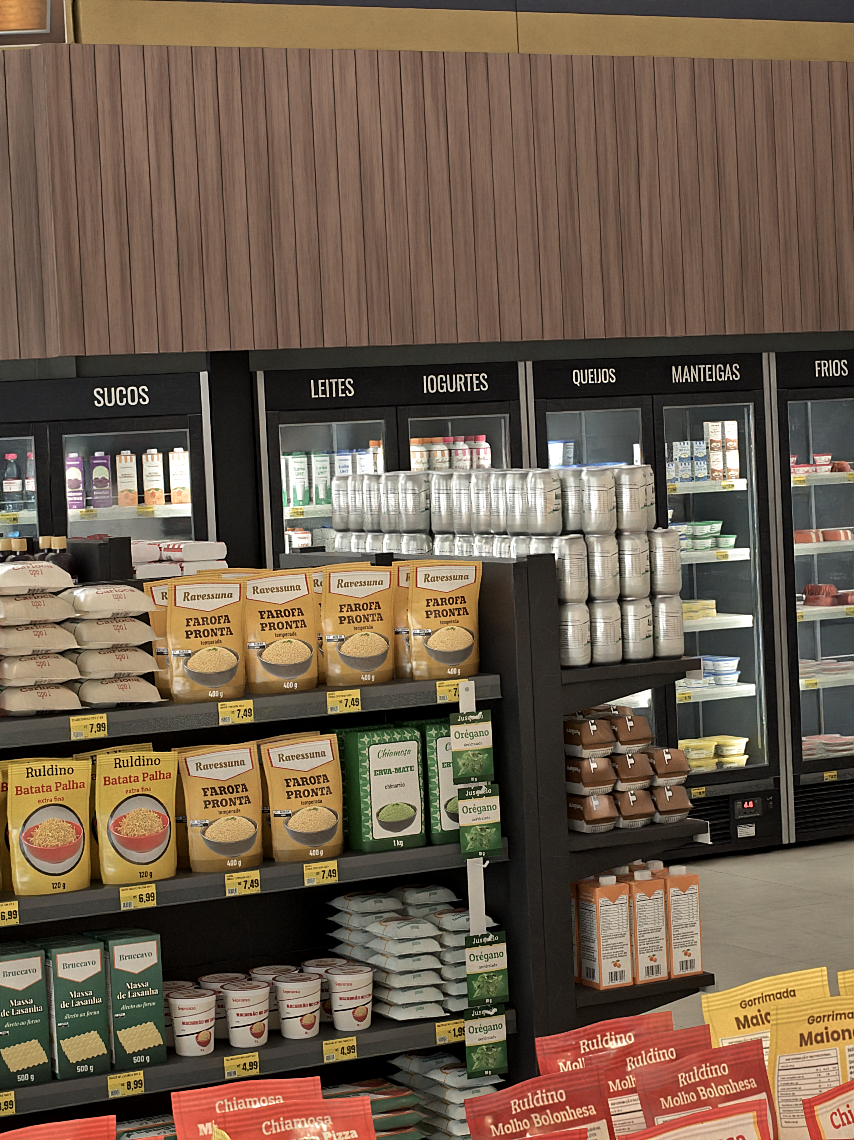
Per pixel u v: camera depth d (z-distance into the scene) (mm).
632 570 5271
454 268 10719
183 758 4971
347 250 10502
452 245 10718
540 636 5160
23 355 10100
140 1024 4889
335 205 10473
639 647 5279
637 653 5279
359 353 11702
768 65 11382
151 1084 4877
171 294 10171
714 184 11271
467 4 10800
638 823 5312
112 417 10301
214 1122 2299
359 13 10578
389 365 11769
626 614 5281
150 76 10113
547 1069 2457
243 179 10295
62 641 4825
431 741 5152
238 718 4938
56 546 7212
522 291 10861
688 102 11204
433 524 5610
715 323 11287
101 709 4881
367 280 10544
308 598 5091
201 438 10323
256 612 5035
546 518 5264
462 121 10721
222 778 4984
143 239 10114
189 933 5348
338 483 5984
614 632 5250
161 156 10140
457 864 5155
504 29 10875
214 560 7330
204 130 10216
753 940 9865
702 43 11309
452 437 11279
